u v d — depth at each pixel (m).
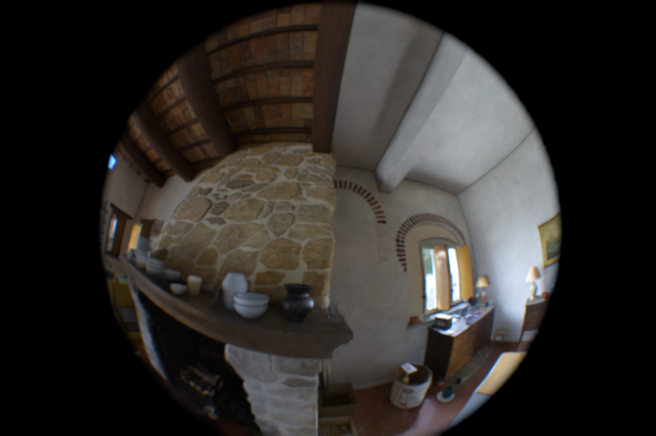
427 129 0.975
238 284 0.460
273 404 0.318
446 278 1.678
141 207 1.408
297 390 0.391
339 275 1.661
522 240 0.791
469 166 1.659
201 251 0.705
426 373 0.824
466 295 1.715
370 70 0.748
